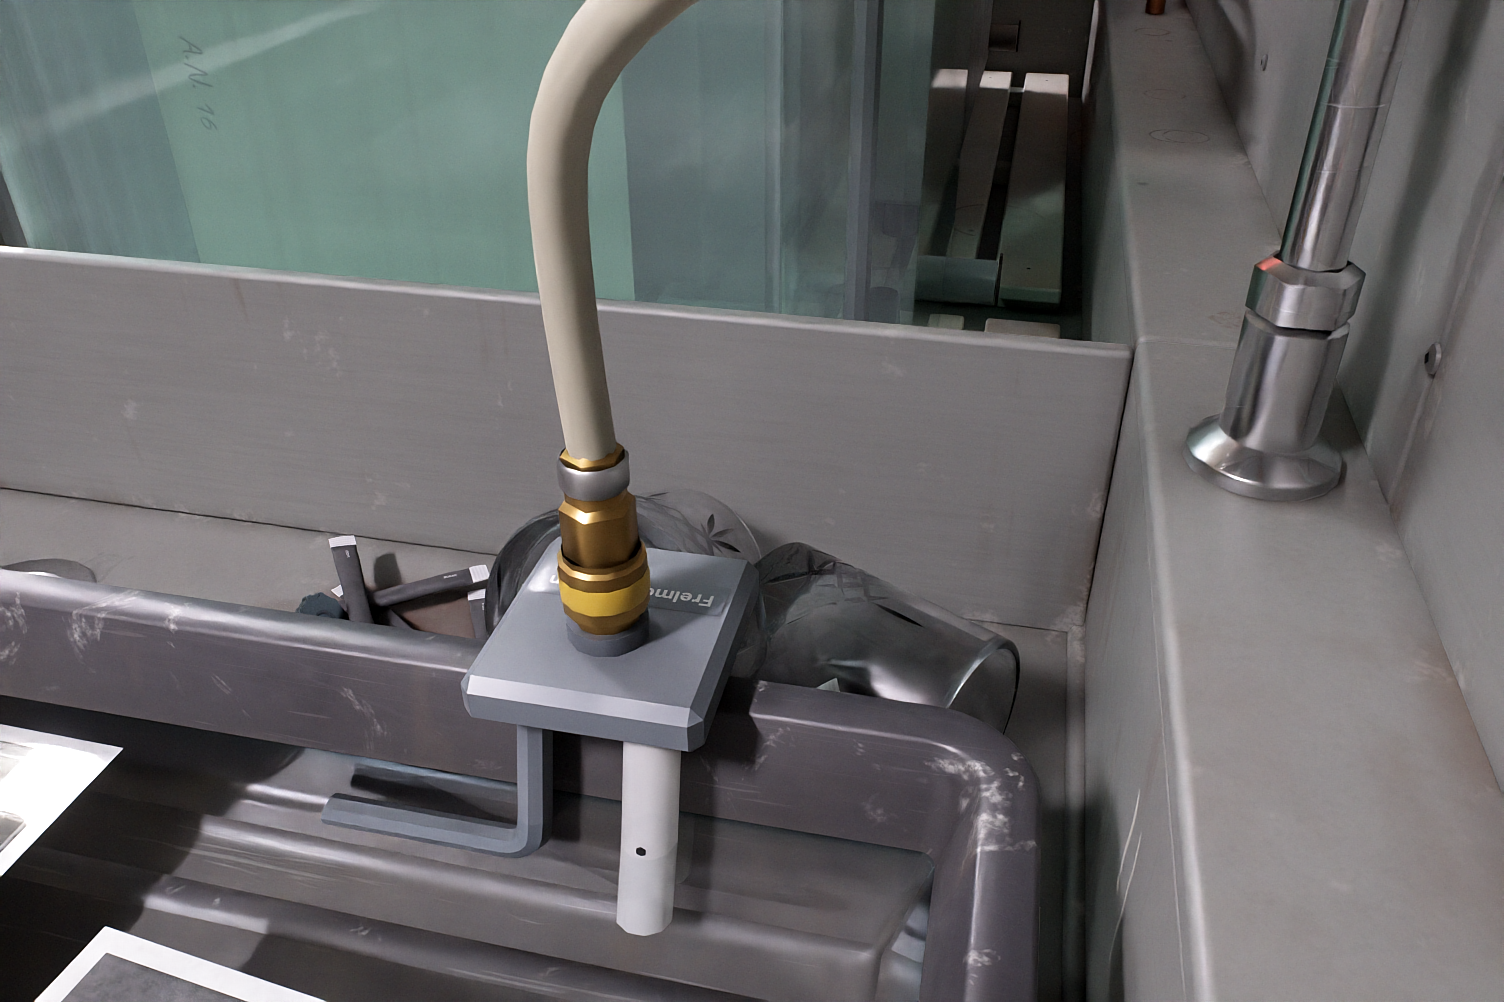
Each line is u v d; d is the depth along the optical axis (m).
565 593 0.324
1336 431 0.398
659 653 0.333
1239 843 0.250
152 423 0.599
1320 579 0.328
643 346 0.509
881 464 0.514
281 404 0.573
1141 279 0.510
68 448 0.622
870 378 0.493
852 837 0.340
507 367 0.531
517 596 0.359
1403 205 0.375
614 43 0.217
